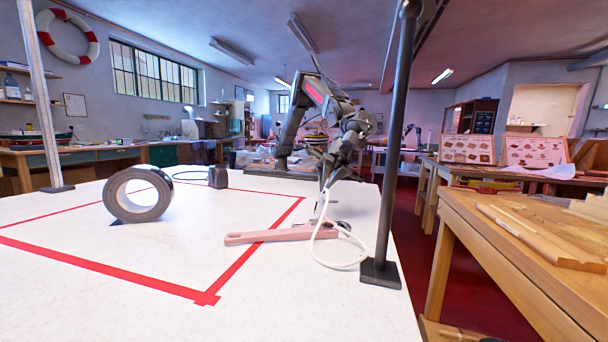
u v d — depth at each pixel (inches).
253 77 228.19
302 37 120.34
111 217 20.64
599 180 61.95
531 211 26.47
